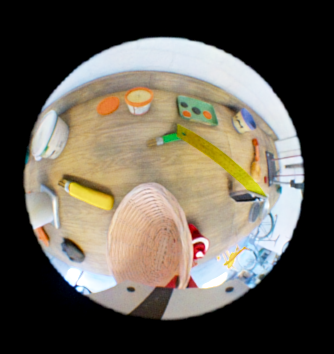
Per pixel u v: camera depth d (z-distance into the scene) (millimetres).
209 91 206
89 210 174
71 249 128
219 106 260
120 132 193
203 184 230
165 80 175
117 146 192
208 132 239
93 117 177
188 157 223
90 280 759
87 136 175
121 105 193
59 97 80
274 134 339
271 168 337
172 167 215
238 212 260
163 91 217
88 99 165
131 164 198
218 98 231
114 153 191
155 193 141
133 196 157
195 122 232
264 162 324
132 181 198
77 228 162
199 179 228
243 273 1307
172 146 216
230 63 68
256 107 210
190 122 228
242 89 153
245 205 270
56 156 146
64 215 153
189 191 222
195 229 189
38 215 64
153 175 206
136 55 81
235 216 257
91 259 161
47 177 139
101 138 184
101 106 175
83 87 109
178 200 216
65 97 96
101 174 184
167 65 128
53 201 131
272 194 360
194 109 227
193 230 188
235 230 259
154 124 209
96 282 790
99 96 177
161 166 210
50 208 118
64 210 155
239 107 245
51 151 115
